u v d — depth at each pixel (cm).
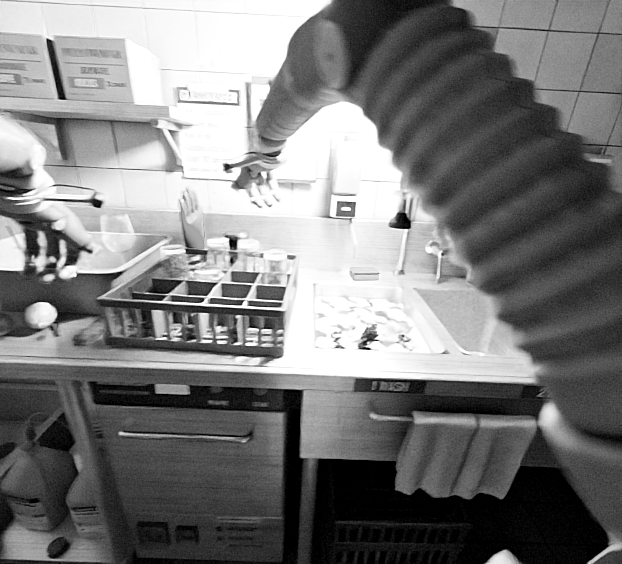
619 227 16.6
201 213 108.5
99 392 73.1
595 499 18.4
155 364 63.8
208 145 107.5
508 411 69.6
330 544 95.3
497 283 19.9
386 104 22.5
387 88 22.3
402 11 21.4
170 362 64.9
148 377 63.9
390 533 99.4
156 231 117.1
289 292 72.4
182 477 84.0
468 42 20.2
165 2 93.3
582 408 17.7
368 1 22.0
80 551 97.4
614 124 105.2
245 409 74.9
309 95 35.5
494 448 66.5
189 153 108.5
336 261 121.2
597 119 104.4
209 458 81.2
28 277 64.1
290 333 77.3
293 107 42.6
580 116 104.1
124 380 64.3
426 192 22.1
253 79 98.8
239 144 107.3
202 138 106.7
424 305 95.9
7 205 48.9
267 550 97.0
